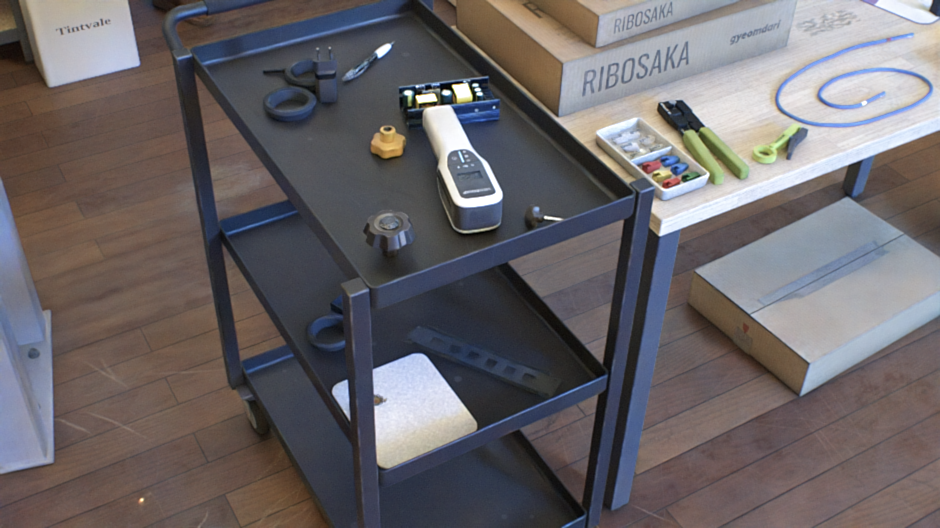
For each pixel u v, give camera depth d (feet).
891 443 7.185
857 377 7.628
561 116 5.603
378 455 5.108
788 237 8.261
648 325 5.683
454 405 5.352
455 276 4.381
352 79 5.525
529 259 8.497
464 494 6.358
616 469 6.449
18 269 7.255
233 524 6.587
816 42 6.252
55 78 10.163
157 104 10.015
